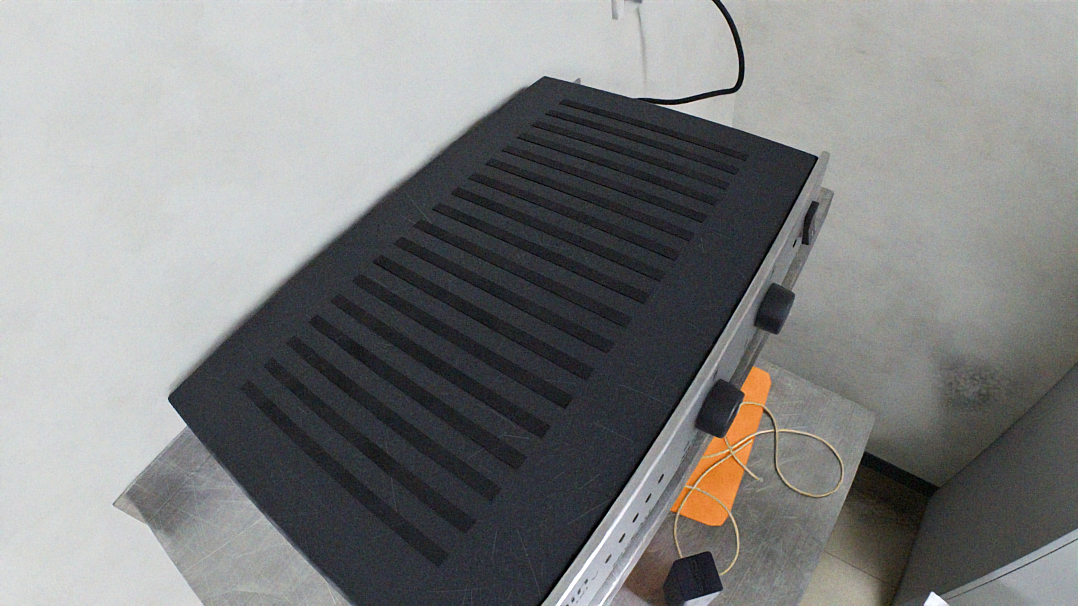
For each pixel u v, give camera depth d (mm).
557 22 528
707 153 401
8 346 235
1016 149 783
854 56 886
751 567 740
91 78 226
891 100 895
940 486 1486
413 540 244
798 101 1027
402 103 416
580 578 225
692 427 306
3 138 200
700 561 620
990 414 1188
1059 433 887
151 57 248
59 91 215
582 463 261
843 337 1377
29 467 264
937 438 1371
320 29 328
